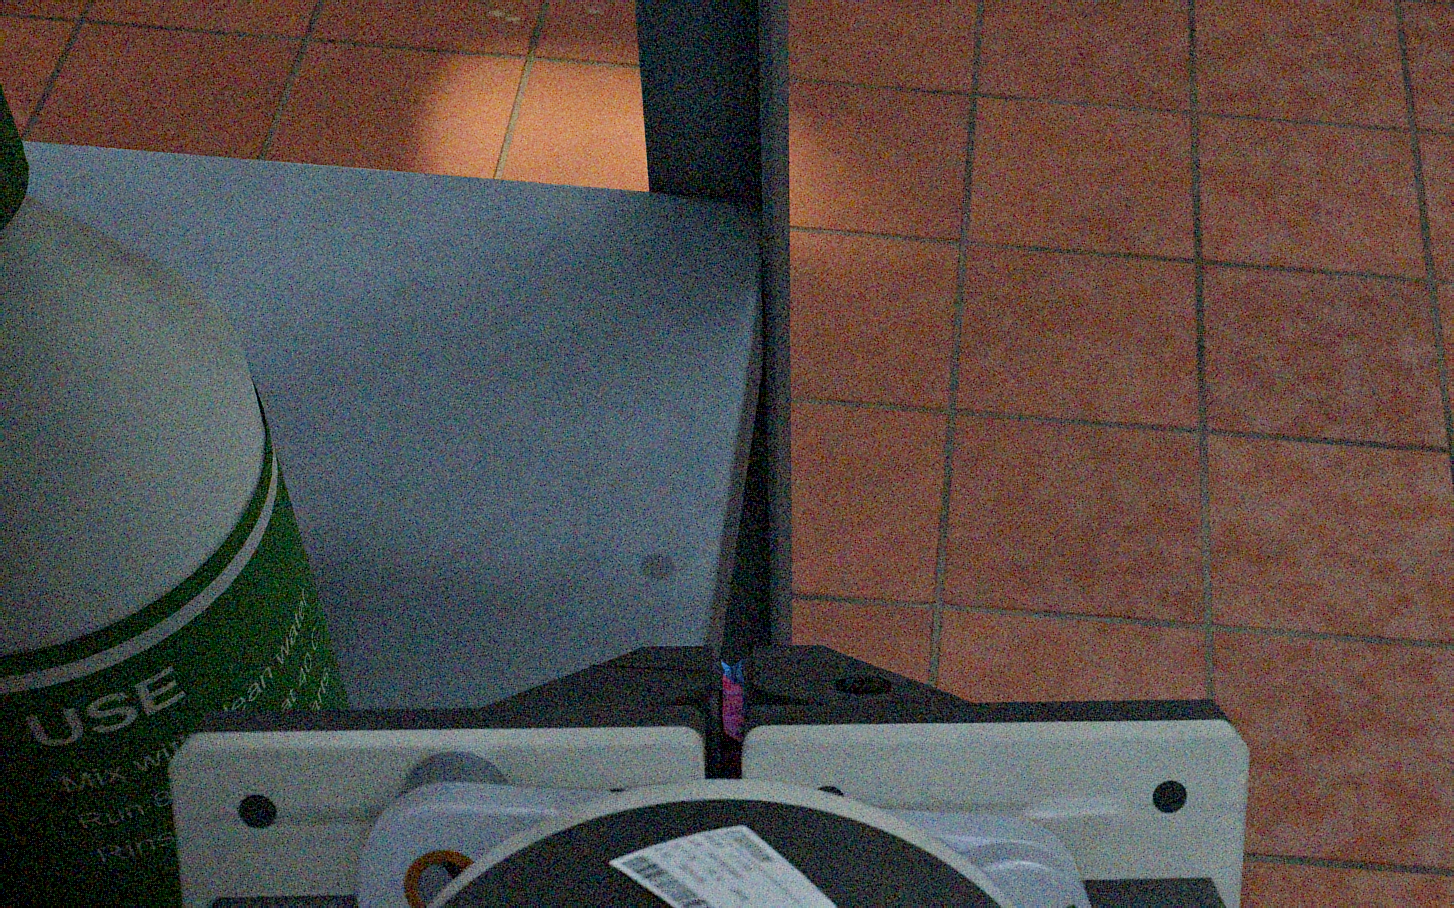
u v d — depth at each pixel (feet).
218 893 0.569
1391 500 5.389
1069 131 6.175
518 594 1.459
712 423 1.567
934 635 5.036
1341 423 5.540
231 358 0.953
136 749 0.975
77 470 0.875
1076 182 6.042
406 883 0.512
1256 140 6.207
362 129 5.973
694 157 1.691
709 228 1.693
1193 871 0.596
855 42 6.355
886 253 5.812
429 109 6.044
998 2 6.521
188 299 0.954
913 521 5.240
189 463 0.911
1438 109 6.351
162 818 1.020
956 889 0.480
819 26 6.390
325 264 1.639
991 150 6.101
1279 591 5.184
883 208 5.921
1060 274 5.808
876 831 0.486
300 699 1.062
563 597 1.460
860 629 5.026
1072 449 5.421
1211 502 5.345
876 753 0.575
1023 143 6.129
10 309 0.851
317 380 1.566
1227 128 6.231
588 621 1.449
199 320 0.947
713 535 1.502
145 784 0.996
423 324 1.608
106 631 0.912
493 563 1.474
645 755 0.568
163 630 0.935
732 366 1.603
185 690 0.970
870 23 6.415
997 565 5.173
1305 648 5.083
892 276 5.759
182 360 0.920
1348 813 4.805
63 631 0.900
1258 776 4.850
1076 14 6.511
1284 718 4.954
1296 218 6.013
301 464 1.516
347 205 1.680
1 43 6.090
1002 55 6.366
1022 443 5.421
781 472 1.867
